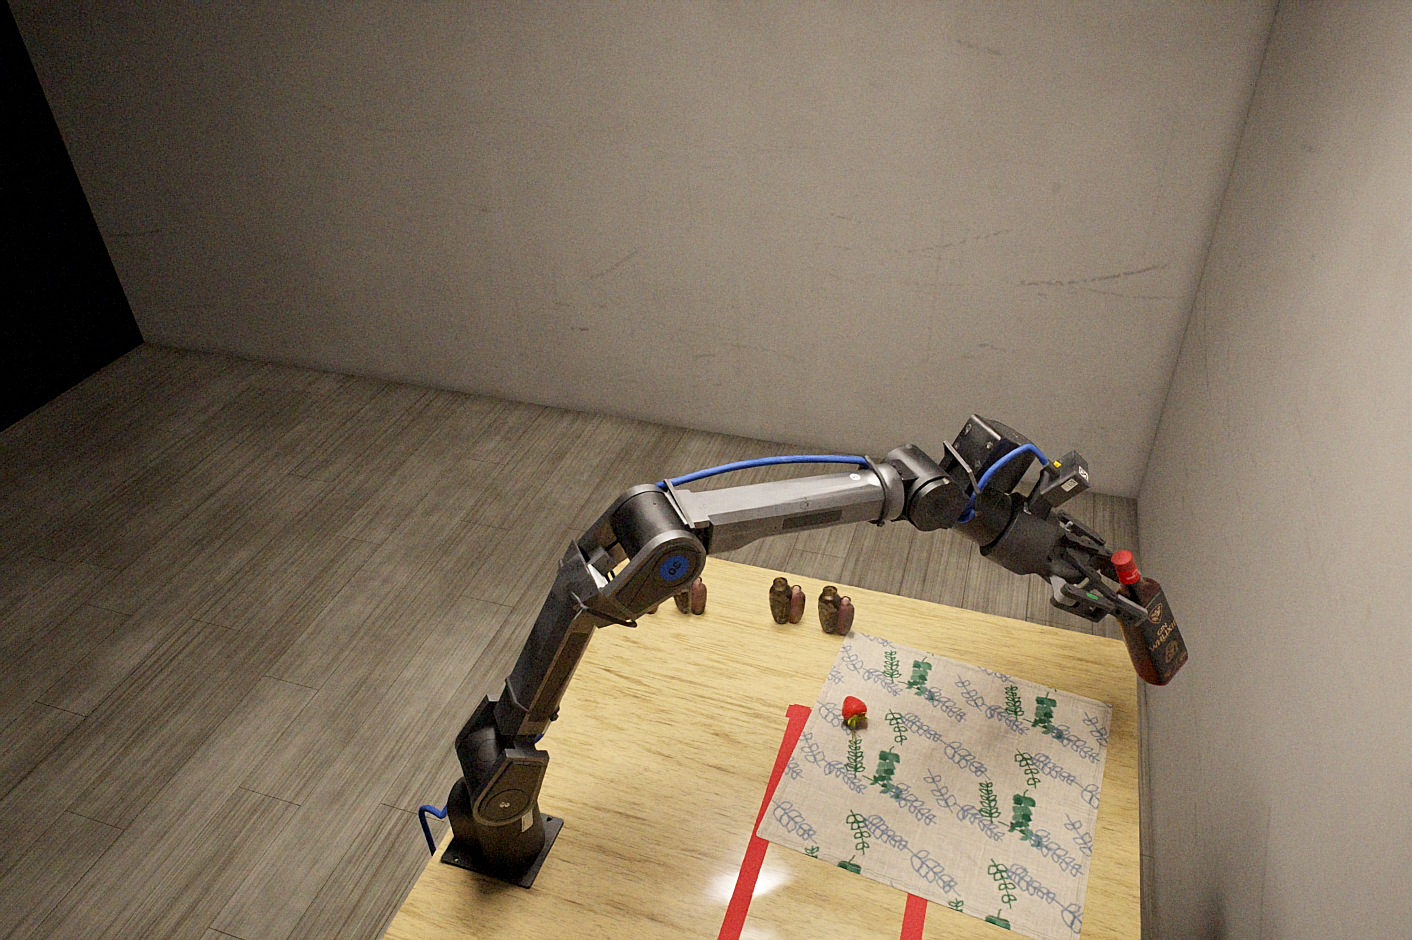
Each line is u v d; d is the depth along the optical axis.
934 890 0.947
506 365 3.151
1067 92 2.188
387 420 3.147
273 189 3.039
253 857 1.881
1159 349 2.457
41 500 2.841
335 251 3.103
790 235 2.592
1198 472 2.005
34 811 1.975
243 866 1.866
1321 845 1.079
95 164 3.208
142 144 3.099
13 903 1.812
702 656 1.206
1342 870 1.015
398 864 1.862
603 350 2.997
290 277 3.224
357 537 2.667
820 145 2.431
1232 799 1.422
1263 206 1.826
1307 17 1.724
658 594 0.831
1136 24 2.071
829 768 1.066
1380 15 1.337
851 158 2.425
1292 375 1.477
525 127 2.652
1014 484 0.971
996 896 0.940
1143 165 2.225
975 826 1.003
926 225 2.463
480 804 0.883
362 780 2.021
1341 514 1.187
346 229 3.039
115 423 3.175
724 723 1.121
